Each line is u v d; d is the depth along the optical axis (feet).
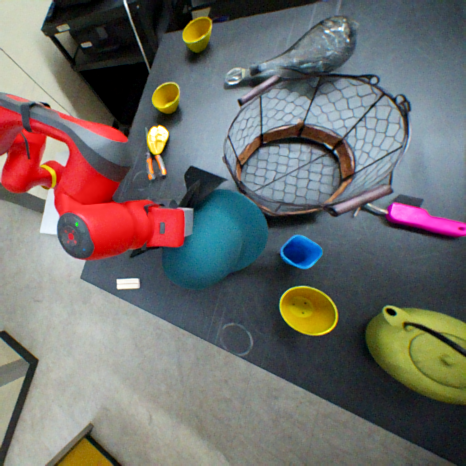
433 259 1.560
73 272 6.593
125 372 5.252
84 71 4.856
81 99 5.538
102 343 5.678
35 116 1.094
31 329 6.838
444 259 1.538
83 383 5.671
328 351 1.696
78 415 5.543
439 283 1.524
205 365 4.550
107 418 5.205
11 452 6.187
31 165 2.551
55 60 4.709
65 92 5.101
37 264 7.334
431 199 1.628
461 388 1.195
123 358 5.348
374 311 1.633
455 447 1.354
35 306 6.970
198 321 2.147
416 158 1.712
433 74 1.774
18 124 1.145
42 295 6.940
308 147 2.053
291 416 3.812
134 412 4.967
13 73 4.075
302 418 3.746
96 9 3.303
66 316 6.360
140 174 2.820
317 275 1.824
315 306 1.762
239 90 2.474
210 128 2.530
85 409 5.495
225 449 4.112
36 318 6.845
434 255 1.562
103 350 5.624
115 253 1.126
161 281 2.396
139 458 4.719
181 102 2.781
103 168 1.072
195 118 2.644
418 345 1.291
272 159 2.168
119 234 1.066
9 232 8.361
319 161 1.991
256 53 2.480
